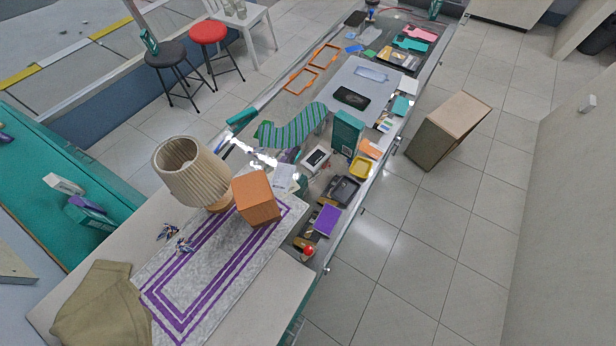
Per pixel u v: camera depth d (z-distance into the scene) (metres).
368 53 1.043
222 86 2.323
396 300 1.384
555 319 1.066
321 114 0.858
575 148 1.500
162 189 0.707
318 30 2.821
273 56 2.565
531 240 1.451
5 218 0.873
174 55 1.770
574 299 1.032
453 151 1.925
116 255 0.611
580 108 1.597
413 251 1.525
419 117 2.114
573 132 1.596
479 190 1.746
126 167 1.848
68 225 0.884
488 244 1.547
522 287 1.332
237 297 0.558
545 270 1.247
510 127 2.055
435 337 1.294
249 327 0.532
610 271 0.956
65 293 0.566
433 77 2.389
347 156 0.757
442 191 1.743
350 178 0.710
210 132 2.027
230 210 0.668
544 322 1.107
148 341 0.511
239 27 2.108
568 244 1.198
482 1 2.729
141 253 0.613
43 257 0.805
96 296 0.553
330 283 1.430
